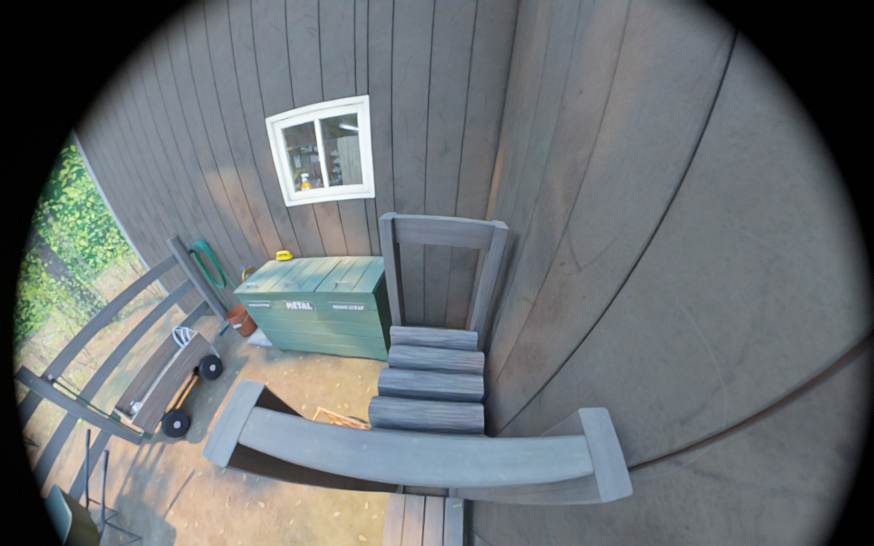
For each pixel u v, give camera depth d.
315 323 1.297
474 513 0.822
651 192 0.141
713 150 0.061
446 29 0.378
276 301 1.139
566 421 0.189
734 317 0.079
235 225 1.083
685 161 0.091
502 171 0.771
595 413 0.171
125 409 0.590
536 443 0.152
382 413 0.584
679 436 0.117
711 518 0.064
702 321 0.107
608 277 0.232
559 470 0.136
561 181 0.326
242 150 0.700
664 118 0.090
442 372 0.714
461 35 0.400
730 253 0.076
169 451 0.786
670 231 0.130
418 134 0.803
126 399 0.609
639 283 0.180
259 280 1.140
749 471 0.050
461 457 0.143
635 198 0.166
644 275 0.172
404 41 0.420
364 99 0.638
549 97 0.295
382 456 0.138
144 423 0.601
